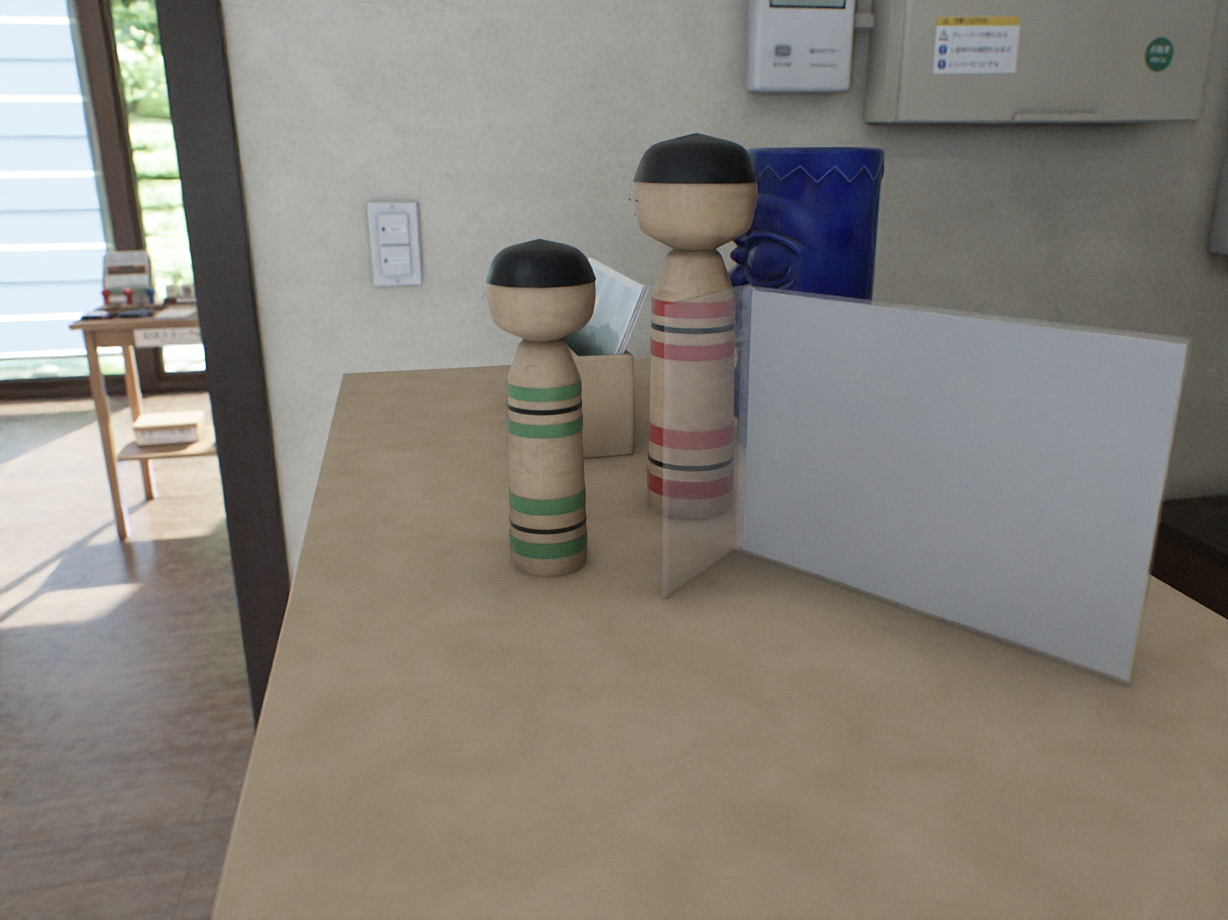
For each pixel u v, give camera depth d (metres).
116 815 2.168
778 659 0.359
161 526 3.780
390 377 0.782
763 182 0.542
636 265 1.549
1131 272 1.732
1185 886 0.250
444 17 1.387
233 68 1.353
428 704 0.331
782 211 0.534
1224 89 1.663
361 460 0.582
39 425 5.120
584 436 0.578
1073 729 0.316
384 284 1.472
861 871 0.255
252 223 1.417
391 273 1.461
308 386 1.503
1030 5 1.425
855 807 0.280
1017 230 1.664
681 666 0.354
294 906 0.245
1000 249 1.668
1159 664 0.354
